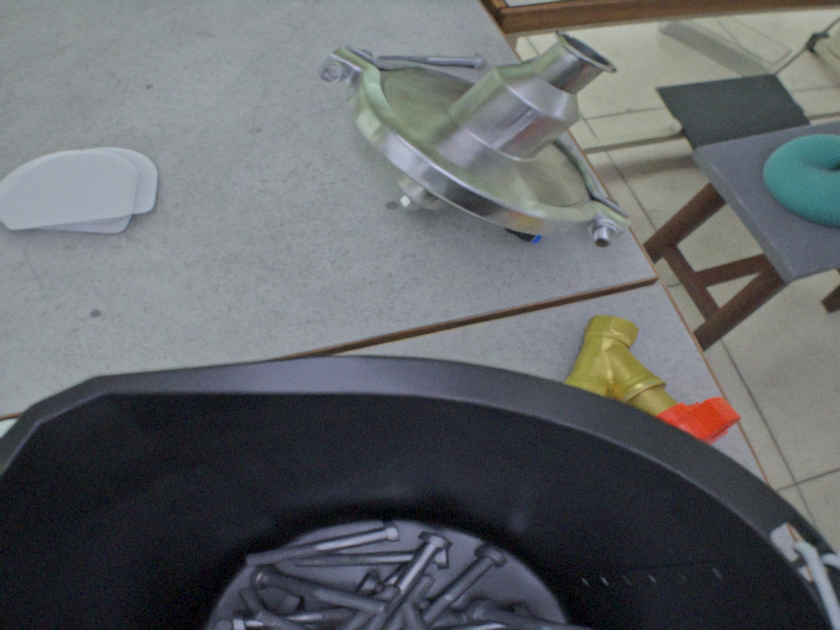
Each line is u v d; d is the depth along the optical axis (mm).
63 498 248
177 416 249
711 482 224
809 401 1273
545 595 434
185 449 267
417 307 537
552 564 420
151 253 554
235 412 250
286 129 608
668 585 297
